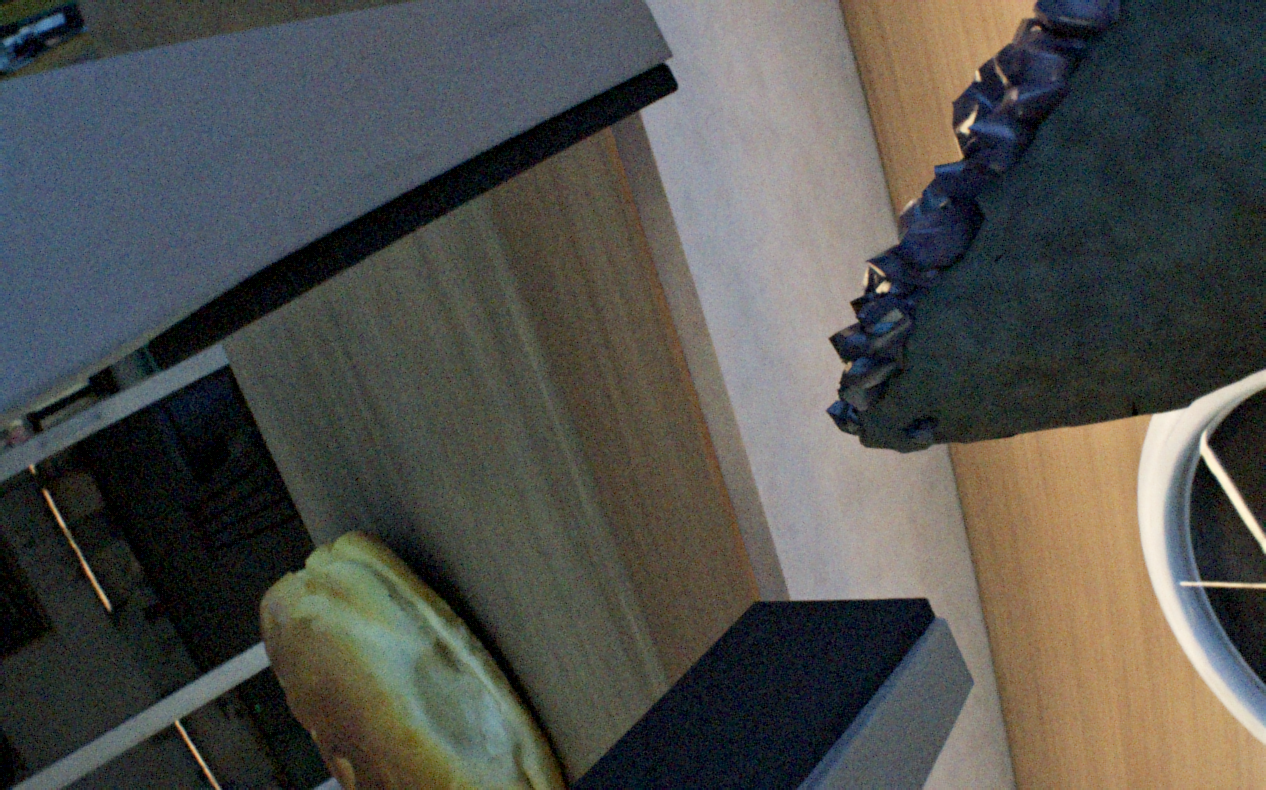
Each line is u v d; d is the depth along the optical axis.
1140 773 0.357
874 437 0.139
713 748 0.078
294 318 0.322
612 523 0.215
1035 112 0.119
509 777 0.299
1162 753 0.344
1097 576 0.334
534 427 0.210
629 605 0.221
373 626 0.299
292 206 0.054
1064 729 0.381
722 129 0.298
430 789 0.292
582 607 0.236
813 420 0.332
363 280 0.252
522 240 0.195
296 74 0.055
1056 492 0.332
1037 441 0.329
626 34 0.070
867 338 0.131
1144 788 0.359
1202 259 0.113
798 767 0.072
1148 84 0.110
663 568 0.223
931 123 0.305
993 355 0.124
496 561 0.270
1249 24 0.106
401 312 0.241
